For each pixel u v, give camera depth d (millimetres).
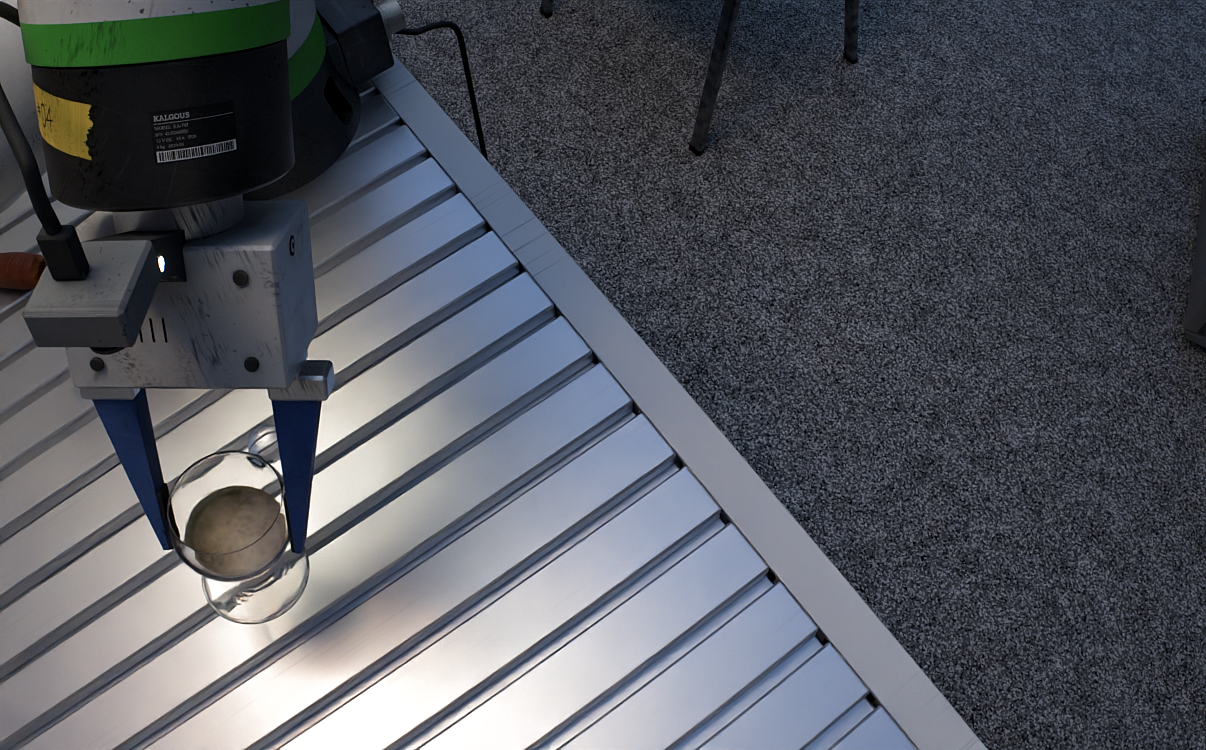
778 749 458
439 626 509
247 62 310
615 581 508
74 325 268
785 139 1699
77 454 564
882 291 1523
